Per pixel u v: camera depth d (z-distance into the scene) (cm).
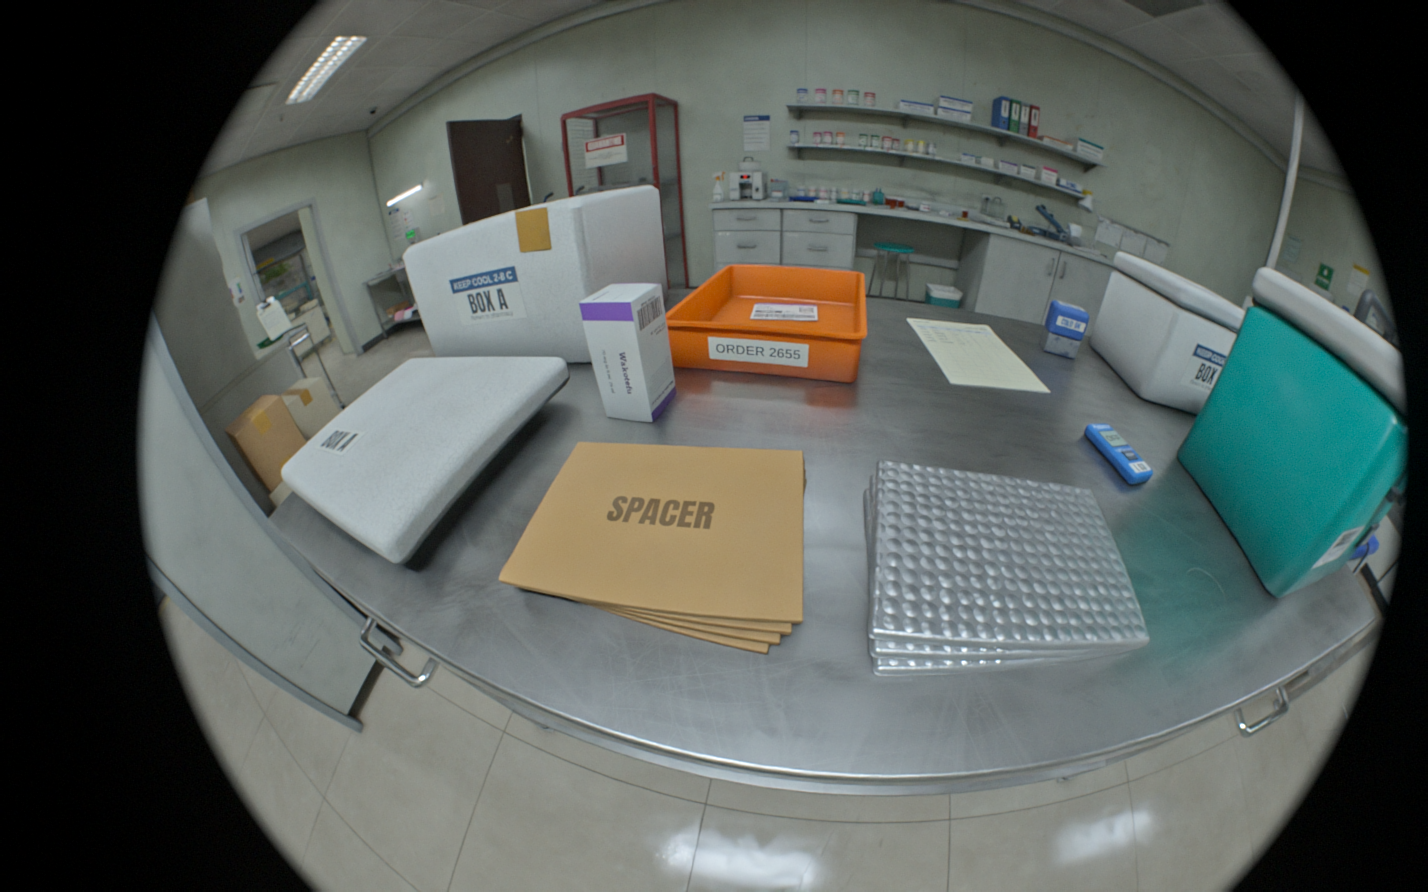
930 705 16.9
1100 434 33.0
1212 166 151.3
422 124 227.1
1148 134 165.1
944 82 197.2
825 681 18.4
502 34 169.2
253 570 37.7
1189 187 175.9
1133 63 128.1
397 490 21.6
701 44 200.9
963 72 188.0
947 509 24.3
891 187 260.8
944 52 180.8
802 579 21.3
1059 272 221.4
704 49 203.8
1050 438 34.8
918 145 220.5
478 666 17.3
